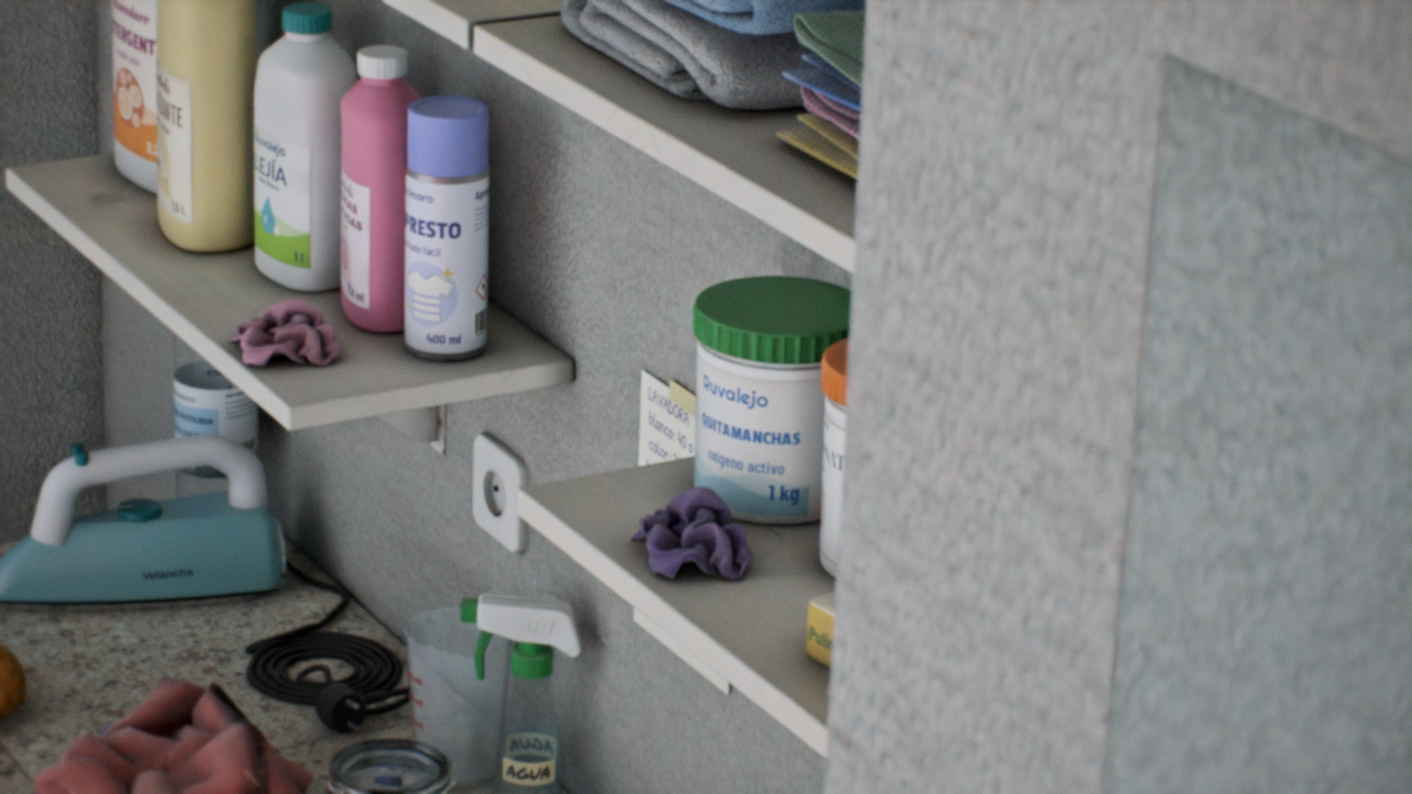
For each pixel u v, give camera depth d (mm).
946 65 869
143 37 3216
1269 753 878
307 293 3034
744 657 2219
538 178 2923
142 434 3838
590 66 2329
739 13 2233
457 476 3144
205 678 3213
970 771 906
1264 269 826
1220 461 838
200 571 3346
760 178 2124
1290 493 853
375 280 2929
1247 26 764
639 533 2379
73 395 3910
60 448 3923
